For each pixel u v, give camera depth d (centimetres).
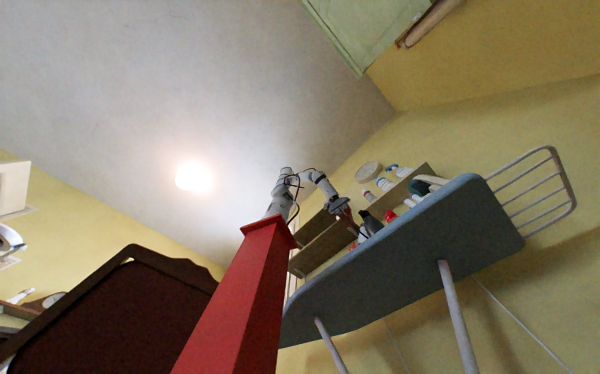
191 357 18.4
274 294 27.7
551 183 46.5
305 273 107.4
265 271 27.6
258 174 209.0
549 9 52.6
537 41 59.9
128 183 215.9
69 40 151.1
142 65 159.1
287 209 55.8
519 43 63.8
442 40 84.4
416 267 42.7
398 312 54.7
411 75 118.9
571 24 51.7
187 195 223.4
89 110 177.2
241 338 18.1
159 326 54.3
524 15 57.5
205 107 175.1
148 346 51.1
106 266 52.7
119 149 195.9
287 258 39.0
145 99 172.1
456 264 42.1
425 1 52.1
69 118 180.9
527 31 59.9
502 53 70.1
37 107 176.2
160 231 252.0
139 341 50.5
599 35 49.5
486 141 70.8
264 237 36.4
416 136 115.4
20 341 39.3
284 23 144.9
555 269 36.8
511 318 37.1
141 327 51.9
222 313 22.2
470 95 96.2
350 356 57.1
